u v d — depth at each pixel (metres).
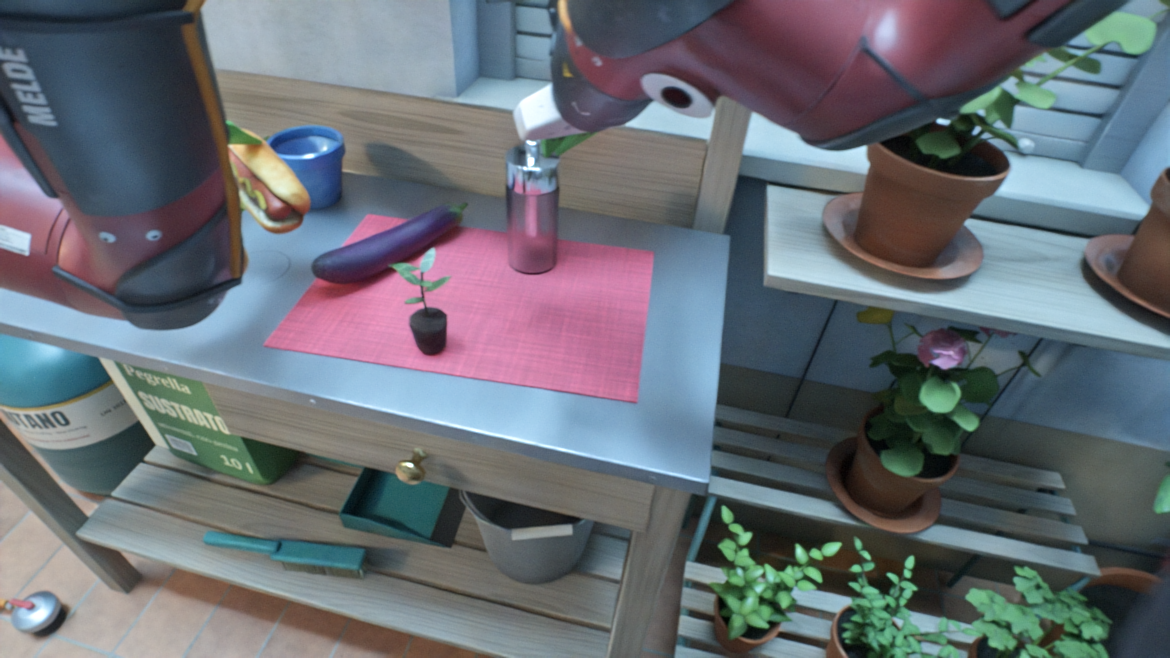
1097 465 1.104
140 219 0.265
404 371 0.619
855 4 0.302
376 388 0.600
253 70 0.963
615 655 0.875
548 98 0.474
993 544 0.980
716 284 0.762
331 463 1.256
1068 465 1.120
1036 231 0.823
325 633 1.230
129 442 1.325
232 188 0.280
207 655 1.182
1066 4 0.248
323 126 0.835
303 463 1.268
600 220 0.858
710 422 0.593
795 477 1.059
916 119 0.315
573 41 0.369
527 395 0.605
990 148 0.692
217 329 0.648
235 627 1.225
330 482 1.222
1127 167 0.857
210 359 0.615
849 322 1.025
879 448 0.963
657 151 0.810
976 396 0.808
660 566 0.683
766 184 0.885
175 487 1.189
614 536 1.181
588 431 0.576
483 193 0.913
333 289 0.706
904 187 0.660
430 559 1.115
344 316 0.673
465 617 1.041
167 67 0.226
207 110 0.246
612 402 0.605
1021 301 0.698
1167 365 0.942
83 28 0.192
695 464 0.555
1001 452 1.136
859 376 1.095
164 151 0.246
